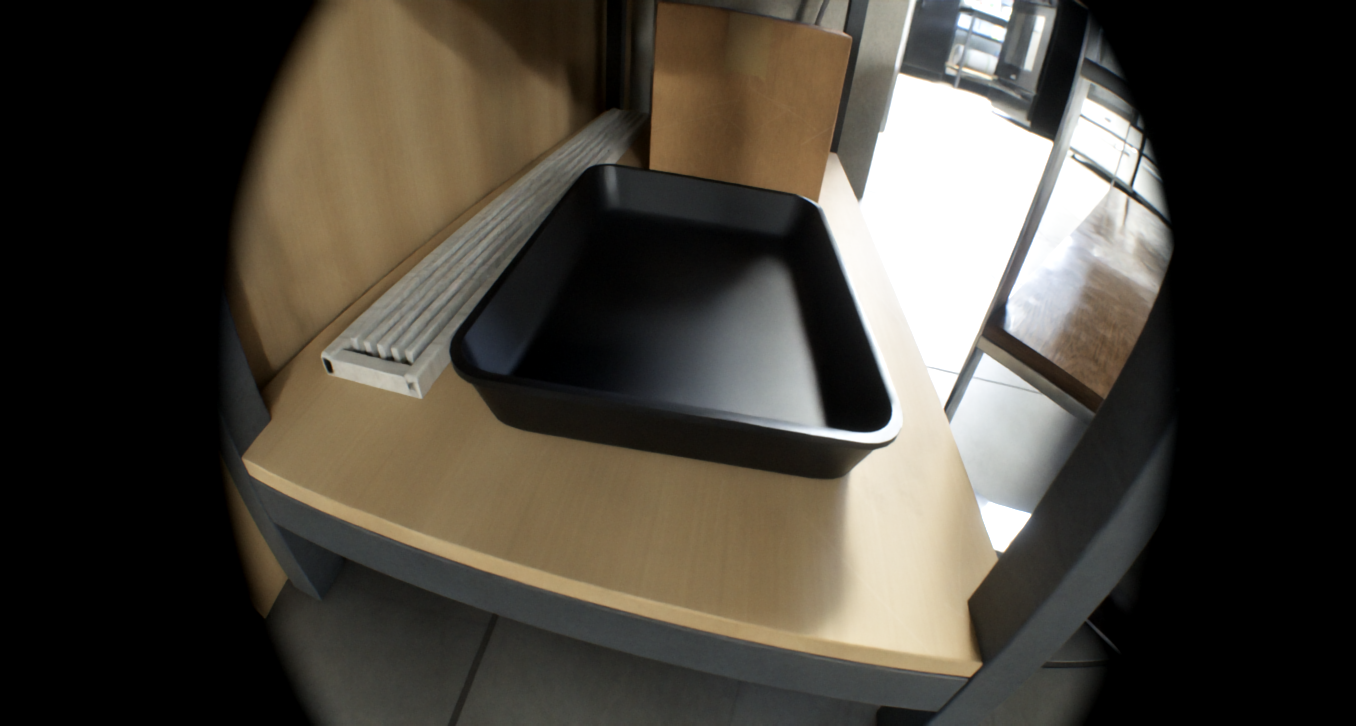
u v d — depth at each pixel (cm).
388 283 32.6
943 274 78.2
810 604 19.0
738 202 45.0
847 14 68.9
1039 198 26.6
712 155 51.5
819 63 44.2
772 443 21.6
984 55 470.3
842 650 18.2
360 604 27.1
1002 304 33.1
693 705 26.3
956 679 18.3
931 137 186.1
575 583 18.5
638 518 21.1
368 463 21.0
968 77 520.3
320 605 26.3
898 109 235.5
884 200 105.1
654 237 42.7
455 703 24.3
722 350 30.9
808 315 35.8
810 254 41.2
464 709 24.1
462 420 24.0
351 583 27.9
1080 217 134.7
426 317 27.5
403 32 31.7
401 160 34.6
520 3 48.1
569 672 26.7
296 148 24.2
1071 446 48.2
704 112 49.4
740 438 21.6
